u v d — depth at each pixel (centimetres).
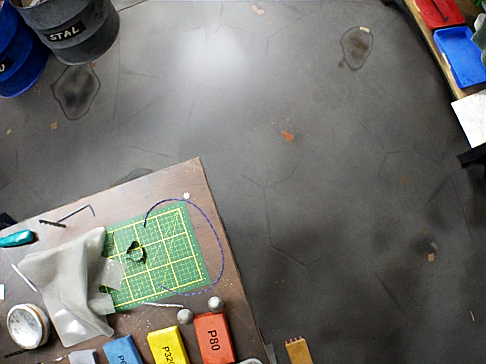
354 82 181.6
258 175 175.2
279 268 169.3
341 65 182.9
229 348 77.8
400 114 179.2
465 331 163.7
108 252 83.0
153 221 83.9
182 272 82.4
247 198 173.7
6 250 83.3
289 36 185.2
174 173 85.8
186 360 77.8
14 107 181.3
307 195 173.8
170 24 186.7
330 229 171.6
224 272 82.6
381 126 178.3
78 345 80.2
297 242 170.8
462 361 161.4
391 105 179.9
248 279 168.6
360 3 188.4
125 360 77.3
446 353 162.4
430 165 175.6
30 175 175.8
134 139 177.9
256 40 184.9
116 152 177.1
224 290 82.1
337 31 185.7
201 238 83.7
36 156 177.2
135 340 80.5
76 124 179.3
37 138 178.6
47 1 127.8
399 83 181.6
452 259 169.0
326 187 174.3
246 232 171.6
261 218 172.4
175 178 85.6
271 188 174.3
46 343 80.1
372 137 177.6
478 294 166.3
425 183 174.3
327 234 171.3
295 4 188.1
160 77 182.3
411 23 186.9
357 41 184.7
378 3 188.6
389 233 171.1
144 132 178.4
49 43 162.2
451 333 163.8
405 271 168.6
